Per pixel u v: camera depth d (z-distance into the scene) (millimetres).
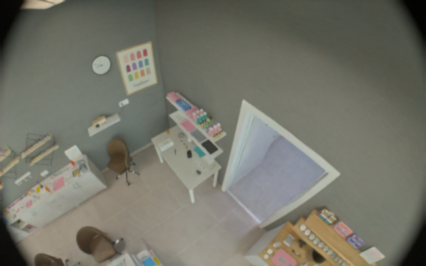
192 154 2650
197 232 2455
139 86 2564
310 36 769
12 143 1220
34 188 1750
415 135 451
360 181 864
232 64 1389
